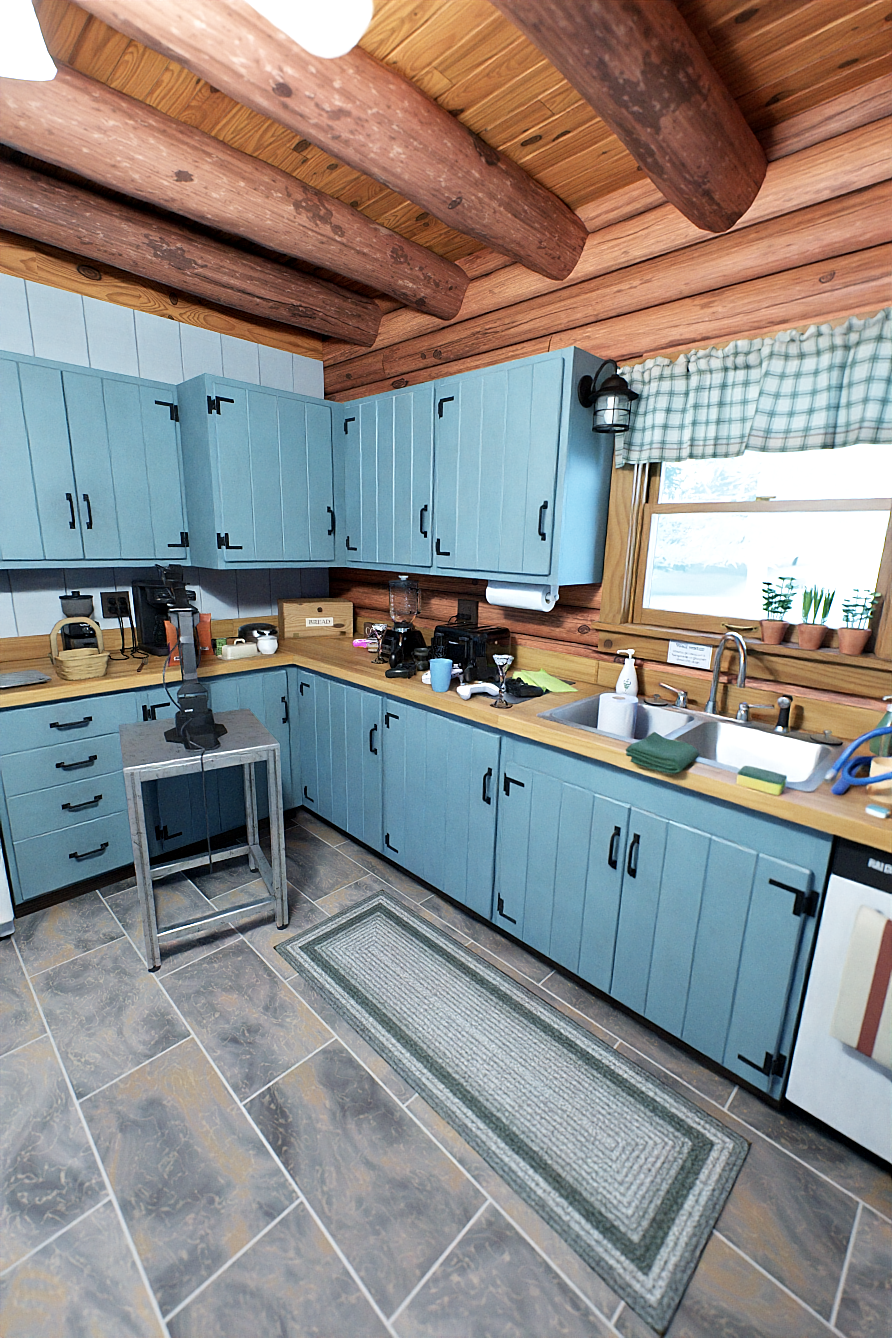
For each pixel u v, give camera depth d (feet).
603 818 5.459
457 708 6.525
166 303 8.687
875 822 3.919
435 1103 4.961
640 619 7.214
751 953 4.655
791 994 4.549
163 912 7.405
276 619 10.854
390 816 7.898
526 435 6.524
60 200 6.329
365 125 4.659
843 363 5.077
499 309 7.943
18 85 4.520
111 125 4.969
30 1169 4.398
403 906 7.600
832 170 5.128
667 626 6.986
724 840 4.684
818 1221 4.189
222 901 7.656
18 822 6.776
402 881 8.204
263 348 9.822
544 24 3.607
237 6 3.795
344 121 4.574
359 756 8.209
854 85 4.909
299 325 8.850
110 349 8.260
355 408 8.561
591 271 6.871
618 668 7.271
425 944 6.910
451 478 7.426
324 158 6.033
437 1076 5.215
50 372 6.969
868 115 4.951
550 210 6.267
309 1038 5.605
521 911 6.410
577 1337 3.546
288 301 8.340
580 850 5.707
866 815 4.018
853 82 4.877
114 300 8.214
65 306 7.805
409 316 8.996
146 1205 4.182
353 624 11.139
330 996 6.084
